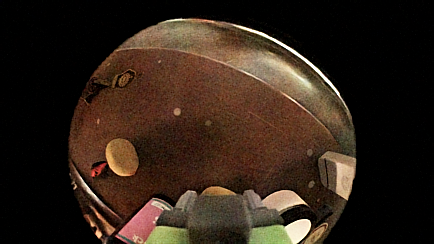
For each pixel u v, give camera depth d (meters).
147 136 0.172
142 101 0.163
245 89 0.152
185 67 0.152
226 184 0.175
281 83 0.168
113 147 0.133
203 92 0.157
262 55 0.161
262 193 0.174
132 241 0.080
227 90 0.154
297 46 0.921
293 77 0.163
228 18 0.924
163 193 0.185
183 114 0.163
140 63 0.152
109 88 0.162
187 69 0.152
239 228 0.053
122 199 0.196
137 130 0.171
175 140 0.170
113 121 0.172
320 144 0.154
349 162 0.082
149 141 0.172
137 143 0.174
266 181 0.170
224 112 0.159
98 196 0.205
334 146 0.152
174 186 0.181
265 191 0.173
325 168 0.139
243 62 0.167
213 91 0.156
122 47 0.165
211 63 0.148
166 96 0.160
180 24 0.153
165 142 0.171
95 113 0.172
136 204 0.194
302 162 0.162
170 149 0.172
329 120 0.168
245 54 0.163
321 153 0.157
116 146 0.136
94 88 0.128
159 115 0.165
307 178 0.165
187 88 0.157
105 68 0.154
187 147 0.170
